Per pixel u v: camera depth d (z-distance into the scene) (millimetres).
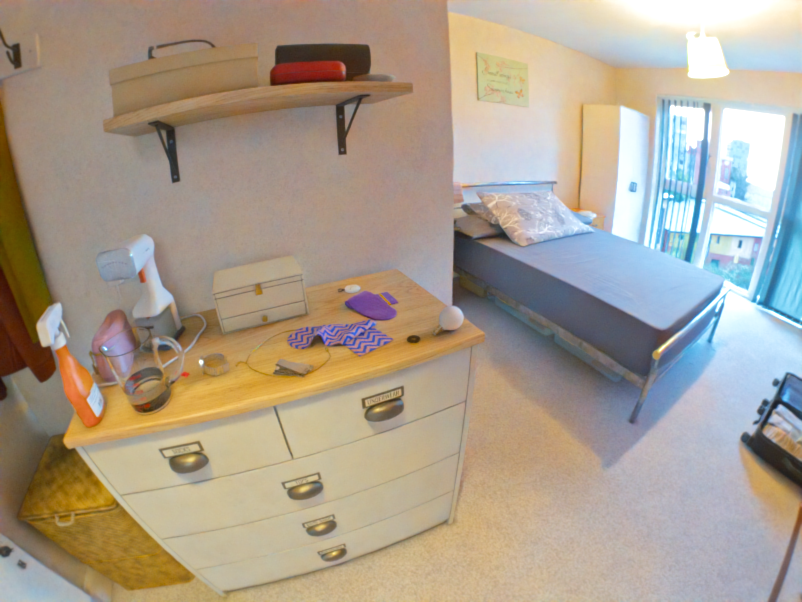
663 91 2728
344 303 895
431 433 814
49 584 420
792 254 1901
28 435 646
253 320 786
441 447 858
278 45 652
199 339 746
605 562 840
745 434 1088
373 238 1056
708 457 1109
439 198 1099
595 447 1348
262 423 598
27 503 483
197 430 543
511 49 2556
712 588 603
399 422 749
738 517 790
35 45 400
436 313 829
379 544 966
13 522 451
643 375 1381
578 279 1792
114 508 571
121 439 475
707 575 650
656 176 3317
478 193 2589
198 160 752
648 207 3449
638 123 2906
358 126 901
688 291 1594
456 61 2420
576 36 2384
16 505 487
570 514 1063
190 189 771
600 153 3131
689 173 2830
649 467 1169
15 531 444
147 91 480
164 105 489
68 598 452
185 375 615
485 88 2605
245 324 781
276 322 815
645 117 2933
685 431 1294
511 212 2479
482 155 2876
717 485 961
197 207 797
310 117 835
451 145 1042
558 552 926
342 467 733
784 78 1484
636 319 1377
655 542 845
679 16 1377
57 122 520
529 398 1717
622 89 3216
